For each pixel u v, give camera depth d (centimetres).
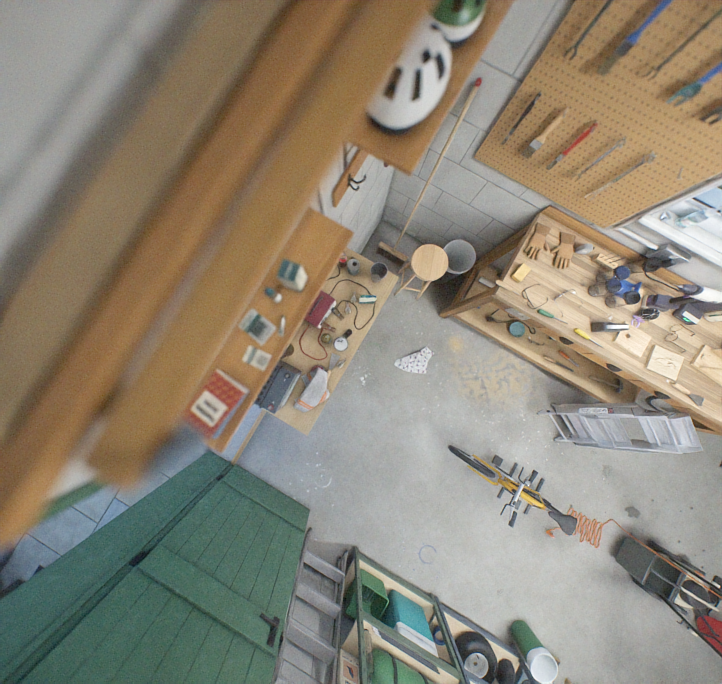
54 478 24.4
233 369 77.8
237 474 205.2
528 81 93.2
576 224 133.9
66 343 23.6
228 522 159.4
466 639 193.5
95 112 25.3
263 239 25.1
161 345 24.4
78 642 85.1
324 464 217.6
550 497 215.4
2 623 81.9
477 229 178.2
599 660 206.9
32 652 79.3
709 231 111.8
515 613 209.4
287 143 25.8
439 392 221.4
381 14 26.7
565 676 206.2
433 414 220.2
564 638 208.1
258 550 152.8
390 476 216.8
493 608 209.7
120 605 98.7
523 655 191.6
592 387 198.9
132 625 95.5
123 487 23.6
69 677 78.0
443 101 66.4
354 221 145.3
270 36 26.3
